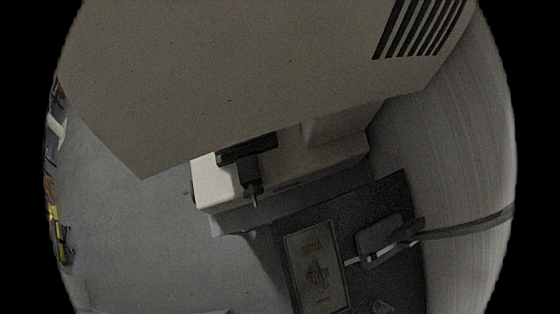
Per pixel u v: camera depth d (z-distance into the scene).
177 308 1.249
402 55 0.227
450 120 0.331
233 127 0.278
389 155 0.647
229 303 1.274
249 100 0.237
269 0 0.131
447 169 0.369
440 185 0.404
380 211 0.520
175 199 1.435
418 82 0.312
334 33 0.178
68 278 0.809
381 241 0.464
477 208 0.264
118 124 0.173
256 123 0.289
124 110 0.162
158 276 1.301
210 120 0.244
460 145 0.310
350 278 0.484
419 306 0.447
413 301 0.454
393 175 0.541
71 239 1.299
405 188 0.532
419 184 0.500
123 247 1.338
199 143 0.282
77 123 1.645
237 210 0.804
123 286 1.256
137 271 1.299
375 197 0.529
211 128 0.261
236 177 0.658
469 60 0.220
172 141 0.251
